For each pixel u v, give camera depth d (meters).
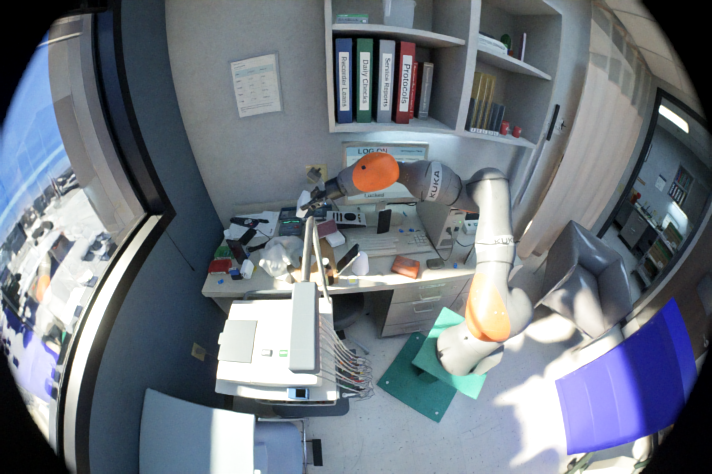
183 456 0.259
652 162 1.175
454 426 0.888
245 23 0.544
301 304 0.297
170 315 0.690
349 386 0.555
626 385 0.316
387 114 0.668
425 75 0.647
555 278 1.086
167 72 0.564
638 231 1.595
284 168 1.073
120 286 0.439
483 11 0.521
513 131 0.747
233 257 0.930
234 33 0.564
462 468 0.665
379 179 0.640
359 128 0.656
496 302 0.490
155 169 0.642
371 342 1.354
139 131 0.504
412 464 0.740
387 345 1.336
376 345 1.338
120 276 0.449
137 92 0.432
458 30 0.469
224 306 0.942
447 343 0.741
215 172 1.019
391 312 1.041
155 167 0.640
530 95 0.654
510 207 0.554
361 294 1.096
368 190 0.685
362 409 1.020
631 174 0.927
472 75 0.531
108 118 0.379
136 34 0.279
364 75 0.567
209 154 0.941
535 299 1.506
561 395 0.808
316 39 0.657
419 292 0.931
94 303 0.349
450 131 0.678
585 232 1.137
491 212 0.564
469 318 0.540
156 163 0.643
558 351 1.102
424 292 0.937
